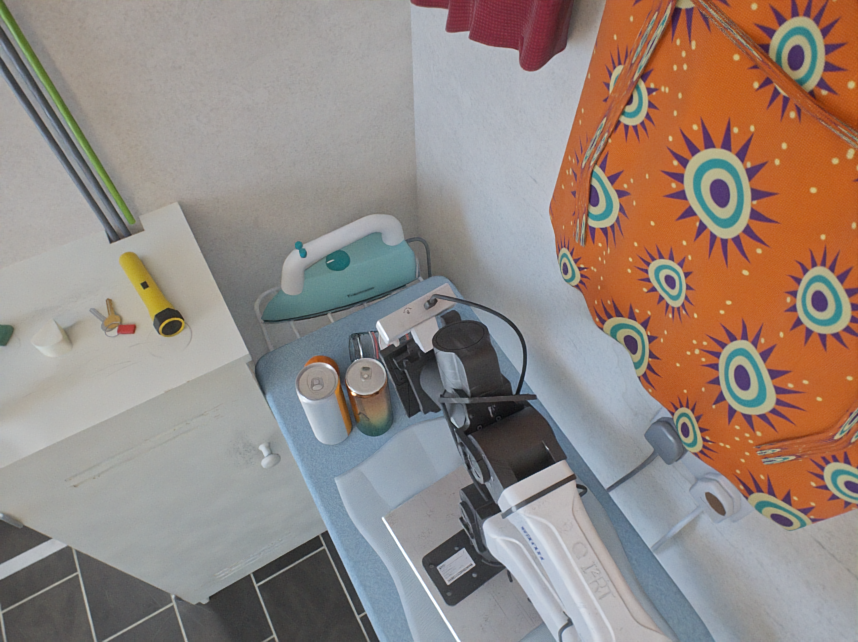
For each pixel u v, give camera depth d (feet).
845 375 1.470
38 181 2.799
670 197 1.686
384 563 2.672
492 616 2.516
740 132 1.411
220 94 2.936
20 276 3.003
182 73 2.767
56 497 2.861
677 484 2.794
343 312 4.833
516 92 2.587
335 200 3.863
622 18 1.602
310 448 2.970
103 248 3.094
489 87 2.764
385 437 2.996
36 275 3.005
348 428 2.938
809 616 2.344
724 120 1.432
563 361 3.301
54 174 2.813
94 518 3.172
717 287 1.667
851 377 1.463
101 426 2.597
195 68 2.780
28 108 2.467
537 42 1.889
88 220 3.078
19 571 5.409
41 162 2.741
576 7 2.048
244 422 3.223
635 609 1.607
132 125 2.828
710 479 2.266
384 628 2.534
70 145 2.665
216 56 2.788
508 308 3.659
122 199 3.007
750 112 1.365
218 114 3.009
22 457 2.489
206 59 2.775
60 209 2.956
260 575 5.362
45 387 2.664
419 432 3.005
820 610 2.270
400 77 3.407
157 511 3.461
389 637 2.516
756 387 1.703
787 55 1.229
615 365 2.830
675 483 2.806
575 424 3.517
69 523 3.085
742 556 2.575
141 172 3.030
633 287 2.026
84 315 2.870
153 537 3.677
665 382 2.100
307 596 5.263
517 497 1.744
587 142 1.905
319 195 3.761
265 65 2.943
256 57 2.890
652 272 1.918
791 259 1.461
